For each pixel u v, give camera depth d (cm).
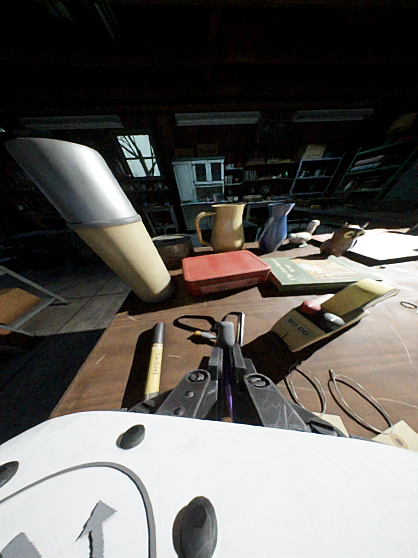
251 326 21.9
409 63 163.6
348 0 105.9
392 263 36.6
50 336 91.4
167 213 335.8
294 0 103.5
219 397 5.8
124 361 18.2
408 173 180.5
